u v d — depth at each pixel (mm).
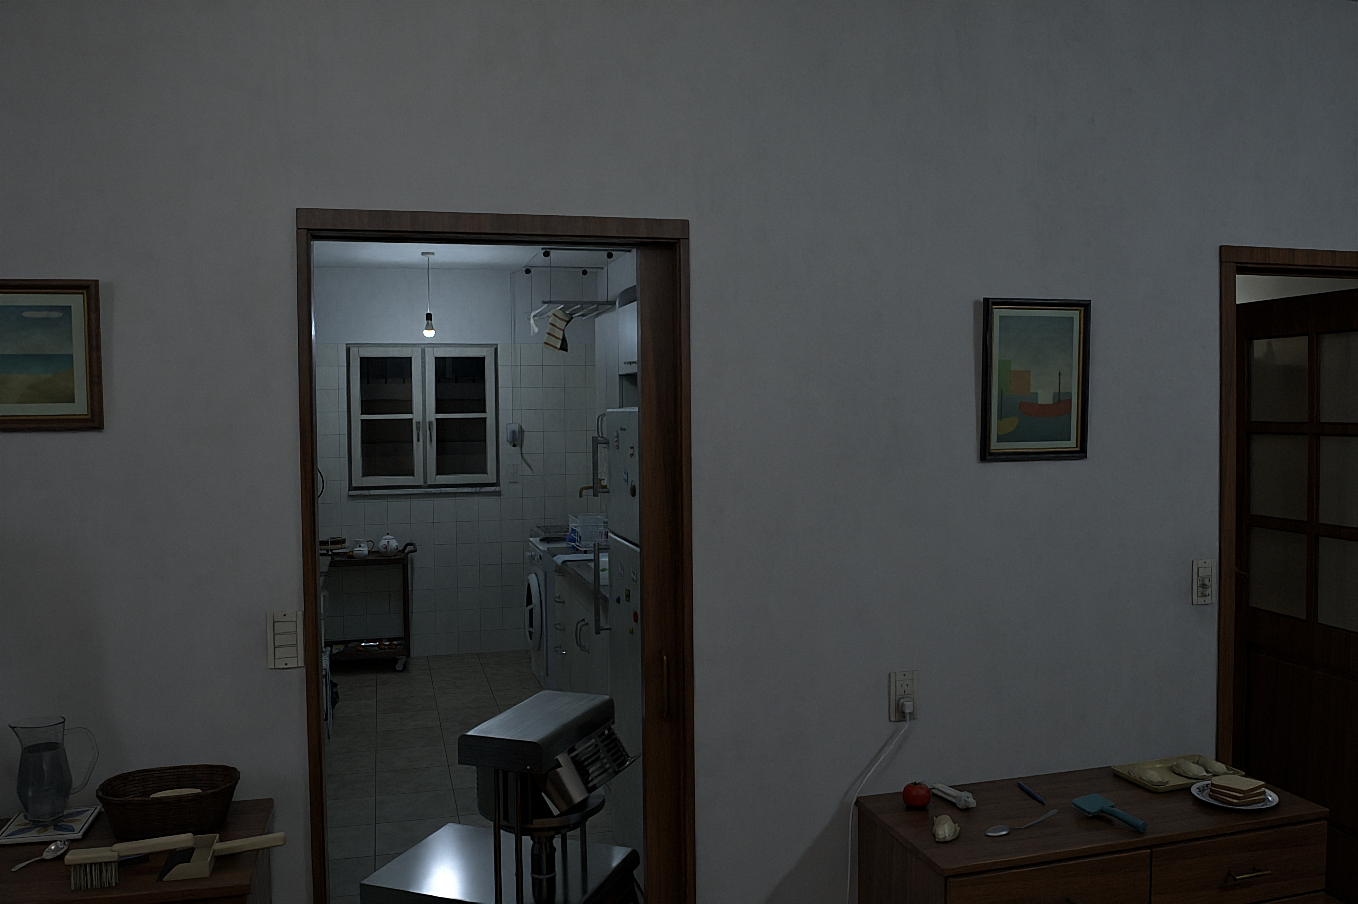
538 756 2767
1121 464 2820
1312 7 2950
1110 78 2785
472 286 7403
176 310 2232
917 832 2396
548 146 2420
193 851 1981
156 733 2241
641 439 2536
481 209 2386
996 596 2735
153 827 2035
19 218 2150
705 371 2526
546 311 7536
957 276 2685
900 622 2668
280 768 2306
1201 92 2859
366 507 7260
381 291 7251
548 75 2416
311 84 2288
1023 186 2727
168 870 1902
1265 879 2410
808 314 2587
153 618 2234
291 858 2316
